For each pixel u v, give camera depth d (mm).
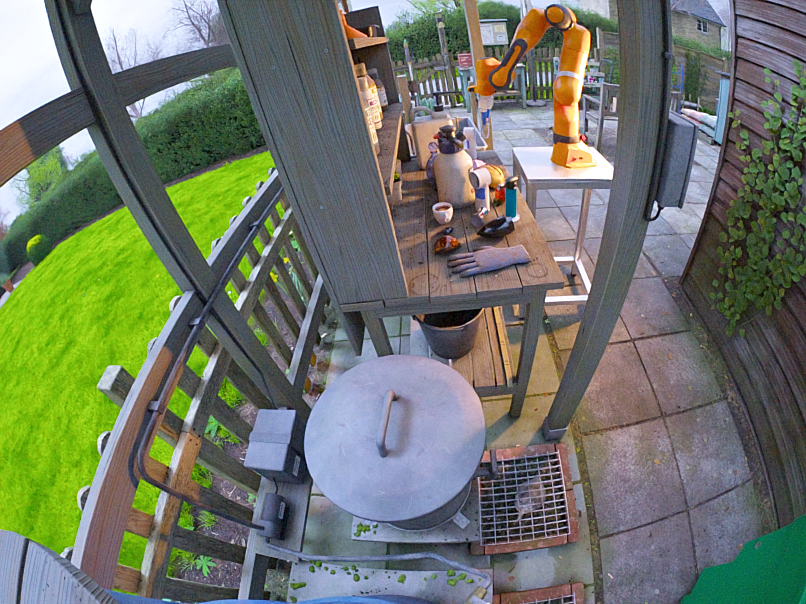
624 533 915
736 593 325
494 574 964
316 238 776
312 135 598
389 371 758
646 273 1843
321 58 488
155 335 2455
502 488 1203
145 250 3868
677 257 1867
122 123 495
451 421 639
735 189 1011
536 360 1617
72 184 6606
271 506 826
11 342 3397
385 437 600
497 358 1312
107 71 417
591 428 1291
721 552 633
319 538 1197
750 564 373
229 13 410
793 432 615
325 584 725
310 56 485
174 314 720
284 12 421
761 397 893
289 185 677
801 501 422
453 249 976
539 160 1354
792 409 654
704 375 1246
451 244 969
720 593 402
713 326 1306
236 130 6027
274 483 947
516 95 4793
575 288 1903
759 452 827
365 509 553
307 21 436
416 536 837
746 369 1042
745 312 1059
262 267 1355
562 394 1080
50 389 2233
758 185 804
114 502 419
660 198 496
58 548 1052
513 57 1065
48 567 71
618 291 692
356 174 656
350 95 539
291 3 409
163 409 578
